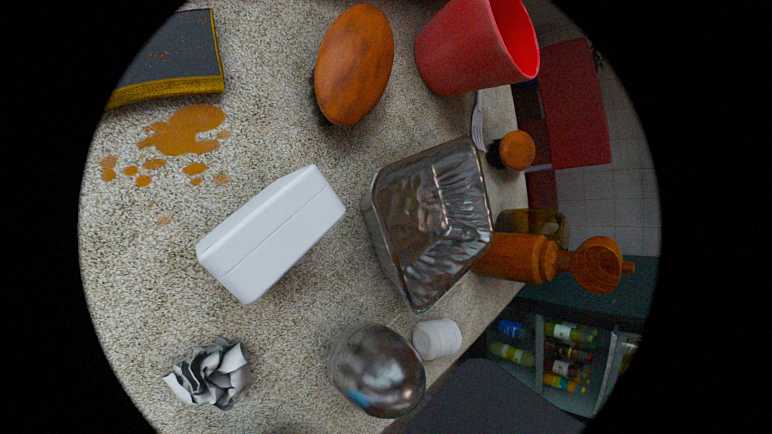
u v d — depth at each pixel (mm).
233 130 157
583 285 239
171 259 138
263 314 172
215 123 150
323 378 201
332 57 157
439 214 283
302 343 190
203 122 145
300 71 182
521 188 418
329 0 193
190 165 142
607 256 210
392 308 245
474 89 248
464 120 310
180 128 138
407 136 251
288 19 173
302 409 190
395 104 240
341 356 171
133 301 126
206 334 150
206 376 133
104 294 116
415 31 255
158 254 134
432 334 237
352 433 220
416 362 162
